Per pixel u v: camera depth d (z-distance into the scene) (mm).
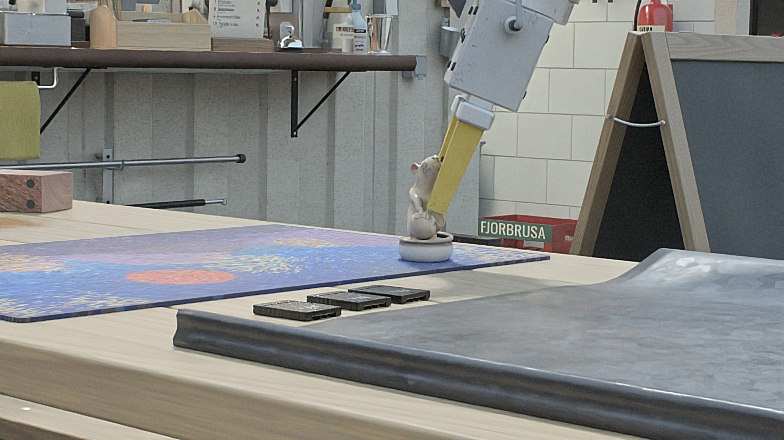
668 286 990
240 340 736
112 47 4164
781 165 3069
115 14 4272
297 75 4862
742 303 931
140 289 934
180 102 4572
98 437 1902
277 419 653
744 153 2983
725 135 2949
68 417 2006
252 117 4773
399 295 911
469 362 646
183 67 4155
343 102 5017
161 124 4528
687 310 890
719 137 2933
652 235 3132
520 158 7414
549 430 600
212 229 1276
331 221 5028
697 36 2936
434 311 870
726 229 2888
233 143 4727
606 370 715
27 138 3868
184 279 980
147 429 710
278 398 654
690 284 990
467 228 5488
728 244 2883
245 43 4517
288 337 714
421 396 658
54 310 851
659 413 587
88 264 1045
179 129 4576
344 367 691
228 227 1321
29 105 3859
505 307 889
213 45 4429
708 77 2948
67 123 4294
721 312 884
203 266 1044
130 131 4429
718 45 2981
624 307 897
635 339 793
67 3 6390
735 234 2906
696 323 846
